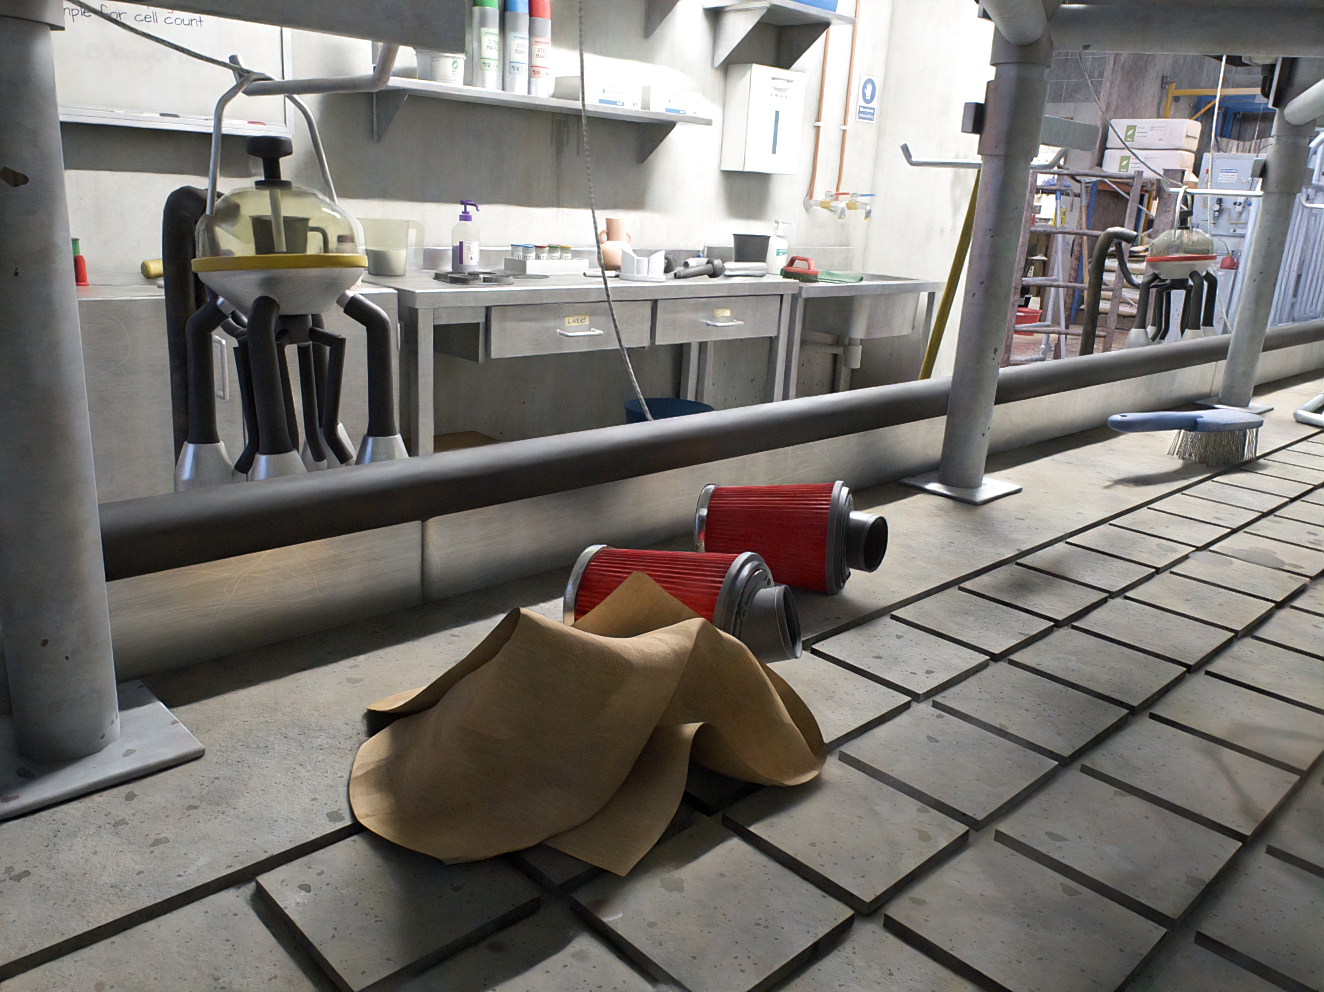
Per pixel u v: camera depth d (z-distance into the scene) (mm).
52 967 394
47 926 415
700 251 3517
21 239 450
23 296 455
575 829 492
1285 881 492
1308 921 464
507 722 479
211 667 635
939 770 570
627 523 877
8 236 446
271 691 611
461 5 619
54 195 459
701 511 805
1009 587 852
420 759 511
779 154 3500
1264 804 556
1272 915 467
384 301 2263
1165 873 492
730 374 3779
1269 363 2035
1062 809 540
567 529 830
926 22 3823
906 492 1114
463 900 445
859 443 1094
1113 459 1323
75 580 500
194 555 616
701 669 565
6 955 399
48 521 485
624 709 487
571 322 2638
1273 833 542
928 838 508
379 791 512
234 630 652
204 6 522
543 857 476
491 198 2891
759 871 475
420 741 523
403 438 2882
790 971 424
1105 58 10316
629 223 3266
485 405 3049
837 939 445
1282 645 772
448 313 2377
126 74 2178
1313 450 1450
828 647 717
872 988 409
